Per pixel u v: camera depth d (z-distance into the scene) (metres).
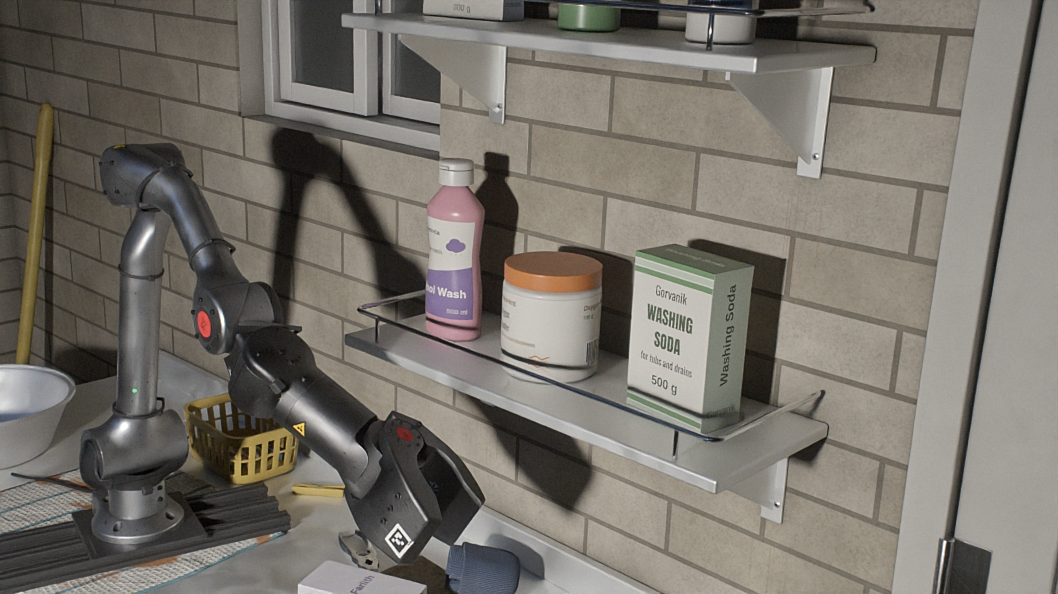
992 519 1.025
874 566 1.105
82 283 2.158
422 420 1.539
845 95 1.038
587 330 1.173
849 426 1.095
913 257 1.021
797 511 1.152
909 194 1.013
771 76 0.985
